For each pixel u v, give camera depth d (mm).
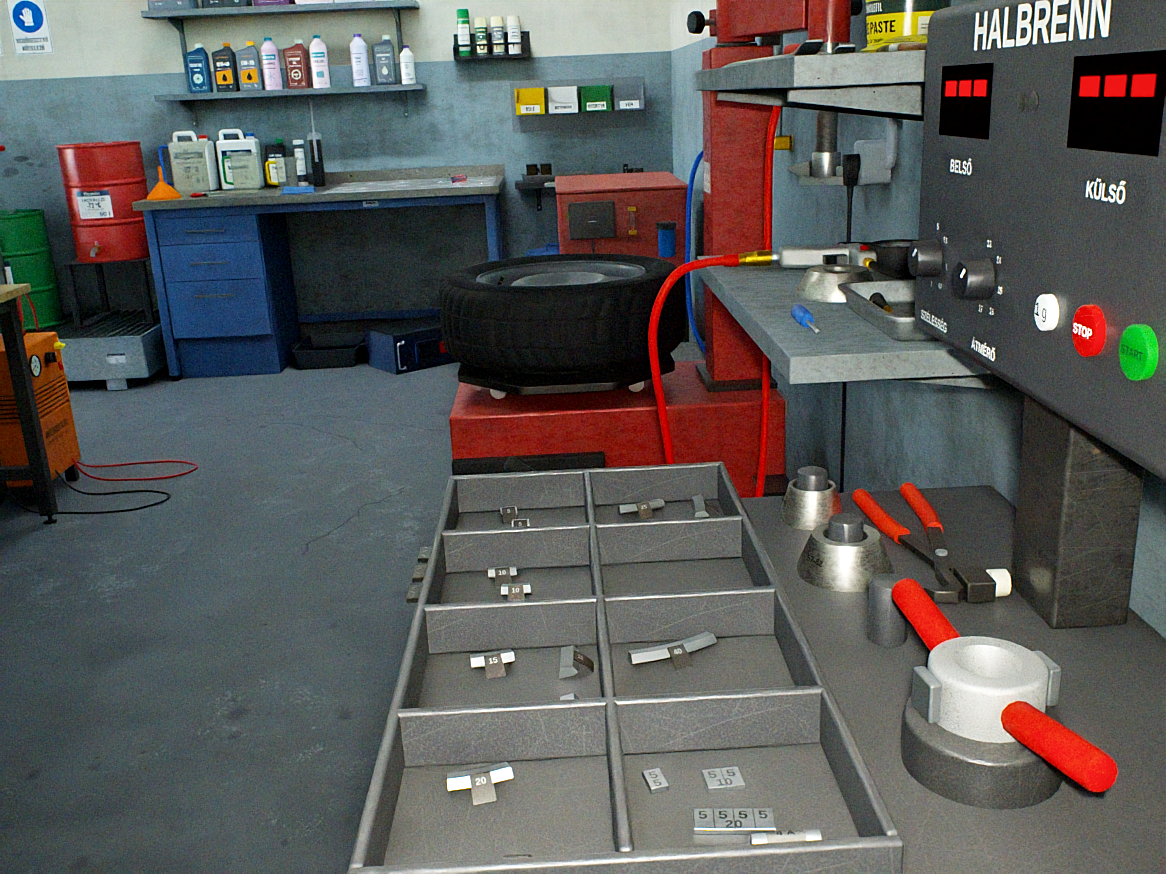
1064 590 821
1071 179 697
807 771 674
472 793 659
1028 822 619
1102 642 811
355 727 2403
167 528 3601
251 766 2277
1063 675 769
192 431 4679
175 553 3394
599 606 814
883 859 550
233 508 3755
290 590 3098
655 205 4313
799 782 664
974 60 845
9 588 3194
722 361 2686
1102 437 677
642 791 662
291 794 2179
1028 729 598
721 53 2473
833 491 1043
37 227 5576
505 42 5674
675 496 1121
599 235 4290
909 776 665
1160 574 1232
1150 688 748
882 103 1191
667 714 690
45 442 3858
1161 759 670
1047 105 725
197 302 5449
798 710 692
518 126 5885
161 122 5814
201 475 4109
